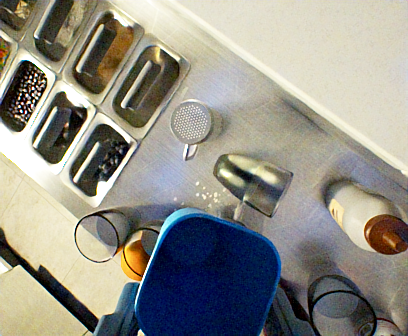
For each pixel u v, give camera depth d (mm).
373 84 236
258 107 467
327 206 432
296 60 248
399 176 359
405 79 230
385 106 235
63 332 1471
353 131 246
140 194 537
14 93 605
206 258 224
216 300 172
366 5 230
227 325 149
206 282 194
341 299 402
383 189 437
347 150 443
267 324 141
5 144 600
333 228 461
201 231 226
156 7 481
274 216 481
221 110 483
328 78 243
